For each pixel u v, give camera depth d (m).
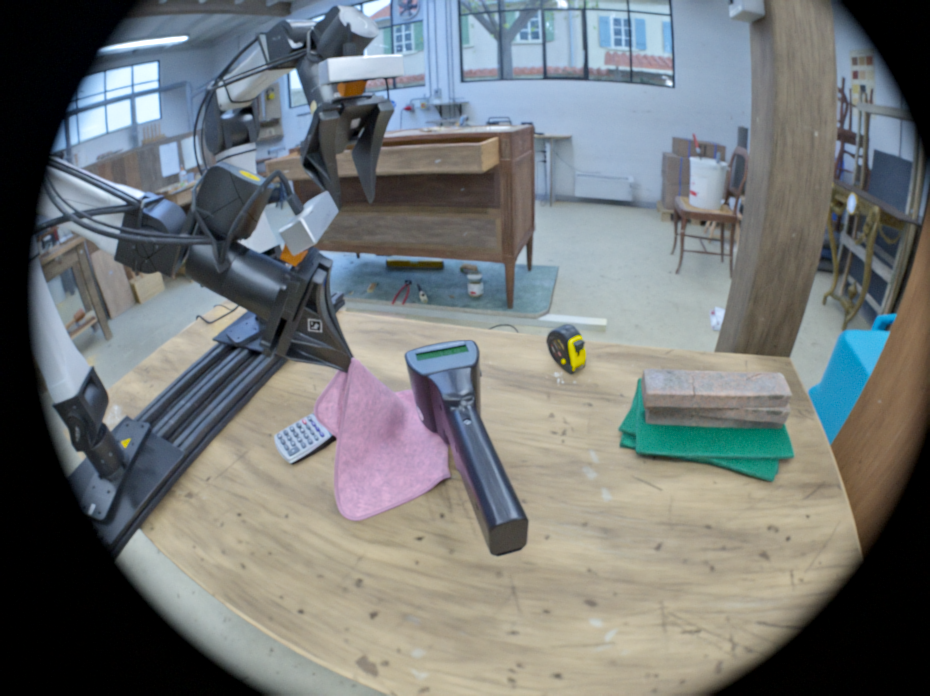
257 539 0.349
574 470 0.458
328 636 0.257
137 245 0.267
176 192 2.530
